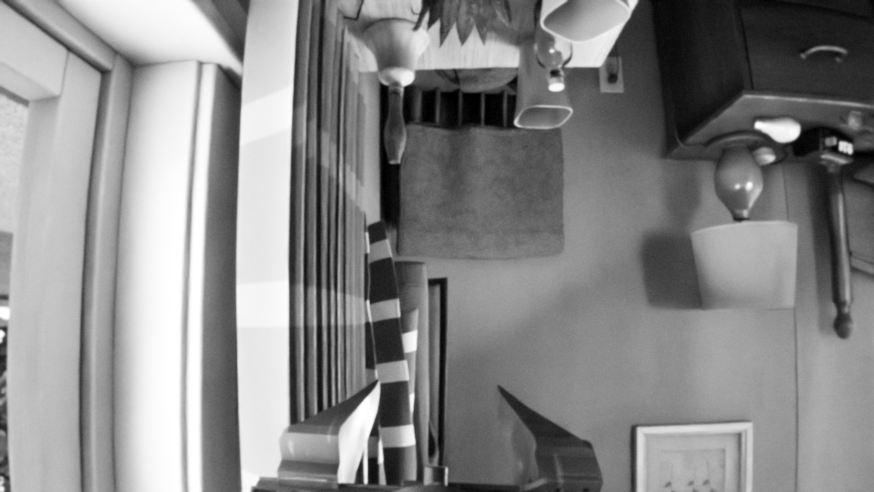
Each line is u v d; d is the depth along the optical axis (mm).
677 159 1300
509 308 1317
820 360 1259
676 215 1315
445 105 1299
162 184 333
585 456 214
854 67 911
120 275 329
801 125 1024
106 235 320
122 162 336
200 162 339
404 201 1213
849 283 1195
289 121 284
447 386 1308
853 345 1257
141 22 291
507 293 1321
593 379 1290
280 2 299
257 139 301
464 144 1220
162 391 321
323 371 344
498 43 584
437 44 587
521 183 1249
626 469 1265
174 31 304
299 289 306
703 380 1274
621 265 1311
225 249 367
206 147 340
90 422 302
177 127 336
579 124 1350
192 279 332
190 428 324
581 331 1302
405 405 737
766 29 927
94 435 302
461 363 1311
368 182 1082
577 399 1288
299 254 308
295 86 320
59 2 258
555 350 1302
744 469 1230
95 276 310
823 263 1281
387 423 734
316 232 349
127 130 339
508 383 1301
